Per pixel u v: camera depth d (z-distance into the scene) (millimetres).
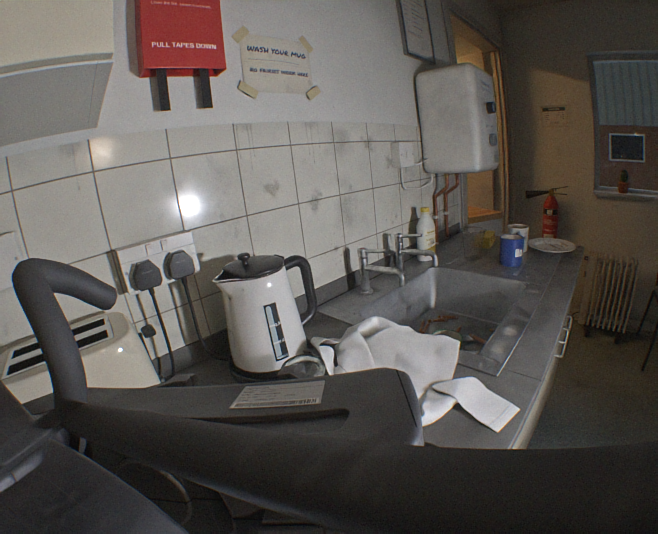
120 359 377
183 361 623
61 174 424
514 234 964
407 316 980
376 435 85
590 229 1793
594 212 1743
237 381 565
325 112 809
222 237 659
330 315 798
